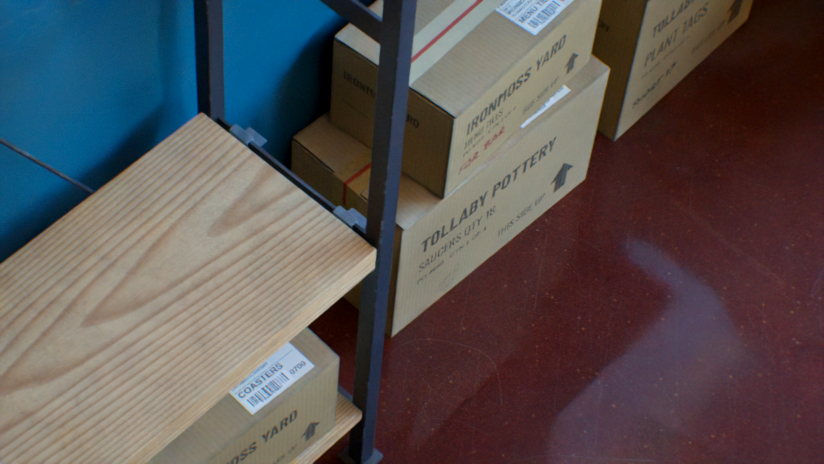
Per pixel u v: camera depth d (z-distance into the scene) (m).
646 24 2.746
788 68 3.064
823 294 2.805
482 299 2.762
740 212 2.885
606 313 2.761
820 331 2.766
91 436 2.006
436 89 2.423
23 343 2.068
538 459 2.612
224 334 2.092
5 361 2.053
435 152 2.472
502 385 2.678
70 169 2.221
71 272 2.126
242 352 2.079
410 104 2.440
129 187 2.201
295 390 2.281
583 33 2.605
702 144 2.959
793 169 2.941
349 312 2.734
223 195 2.203
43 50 2.036
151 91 2.256
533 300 2.766
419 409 2.647
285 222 2.186
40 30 2.009
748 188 2.913
